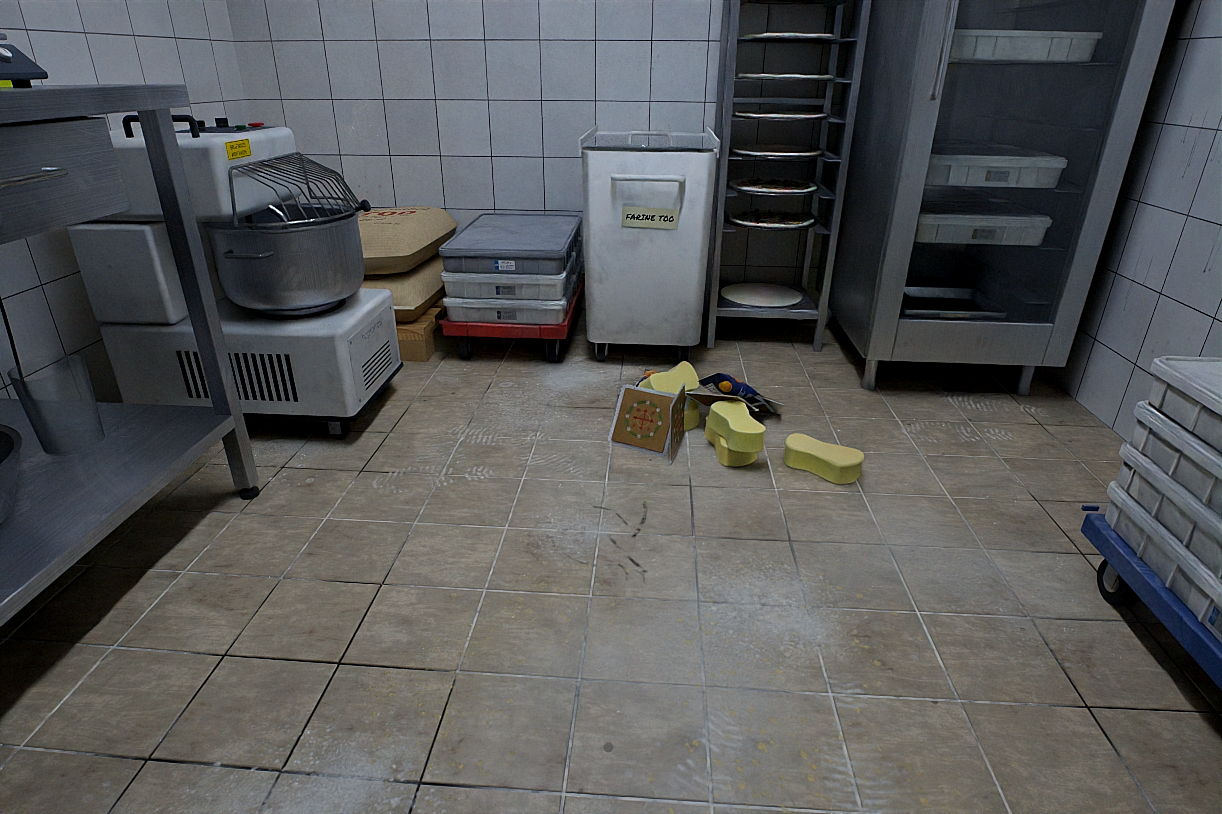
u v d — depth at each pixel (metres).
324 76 2.575
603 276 2.187
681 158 2.010
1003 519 1.556
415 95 2.583
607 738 1.040
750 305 2.477
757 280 2.797
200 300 1.396
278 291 1.671
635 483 1.690
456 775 0.982
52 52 1.773
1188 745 1.025
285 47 2.540
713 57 2.458
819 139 2.503
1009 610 1.291
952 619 1.270
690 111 2.541
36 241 1.756
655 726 1.060
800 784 0.973
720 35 2.388
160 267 1.657
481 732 1.047
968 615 1.282
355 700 1.098
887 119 1.947
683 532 1.508
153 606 1.284
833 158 2.249
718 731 1.051
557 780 0.977
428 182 2.720
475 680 1.137
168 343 1.735
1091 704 1.096
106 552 1.425
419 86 2.568
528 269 2.191
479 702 1.097
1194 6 1.680
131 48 2.046
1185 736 1.040
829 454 1.701
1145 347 1.829
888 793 0.960
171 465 1.320
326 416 1.794
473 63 2.521
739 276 2.795
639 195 2.066
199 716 1.065
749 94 2.502
